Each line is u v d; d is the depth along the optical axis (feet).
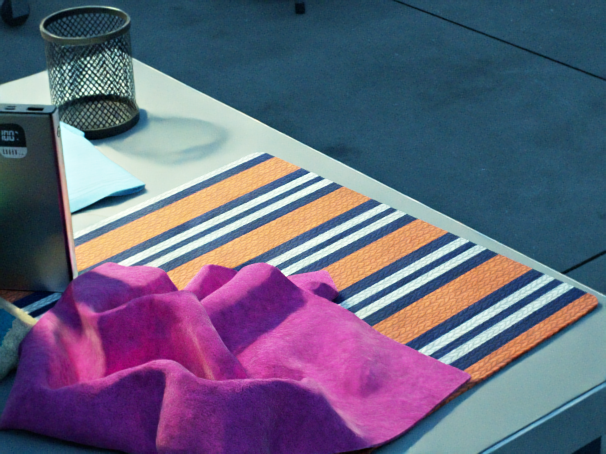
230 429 3.167
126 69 5.138
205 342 3.416
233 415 3.178
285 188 4.323
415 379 3.468
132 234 4.123
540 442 3.371
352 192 4.287
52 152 3.683
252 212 4.206
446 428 3.334
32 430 3.320
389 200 4.258
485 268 3.900
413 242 4.029
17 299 3.852
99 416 3.264
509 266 3.904
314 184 4.338
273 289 3.676
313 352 3.559
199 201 4.274
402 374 3.487
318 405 3.236
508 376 3.497
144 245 4.068
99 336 3.495
